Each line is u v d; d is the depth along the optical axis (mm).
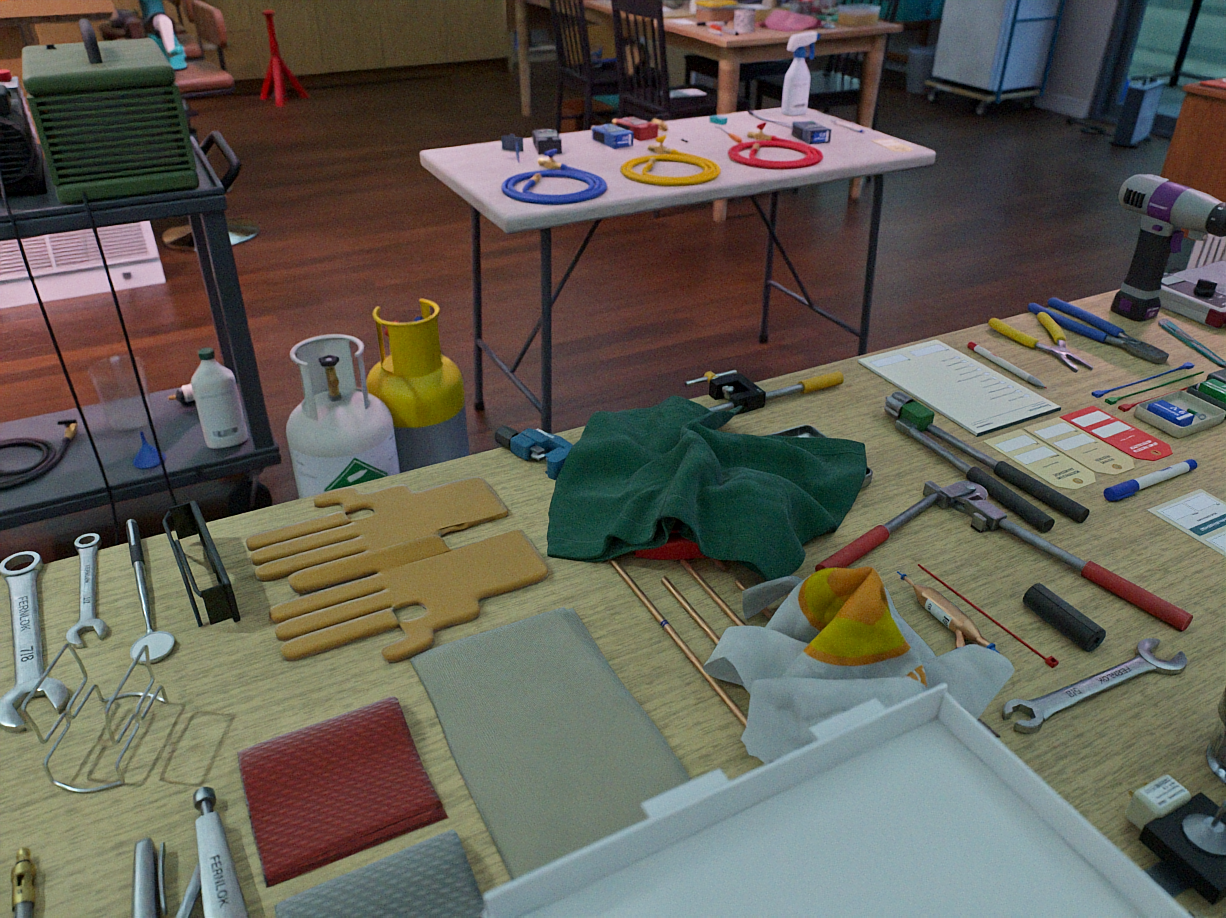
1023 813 488
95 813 687
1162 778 679
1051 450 1111
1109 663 822
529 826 676
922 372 1266
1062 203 4483
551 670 802
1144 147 5344
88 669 806
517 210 2017
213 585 899
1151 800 662
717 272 3718
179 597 884
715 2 4149
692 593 895
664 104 4016
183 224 4074
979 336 1373
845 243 4004
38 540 2258
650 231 4108
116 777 713
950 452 1082
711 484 937
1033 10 5672
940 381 1245
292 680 797
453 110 5949
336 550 933
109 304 3412
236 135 5397
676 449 985
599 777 711
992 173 4889
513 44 7189
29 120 1983
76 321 3289
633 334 3239
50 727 753
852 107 6110
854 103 4474
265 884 641
